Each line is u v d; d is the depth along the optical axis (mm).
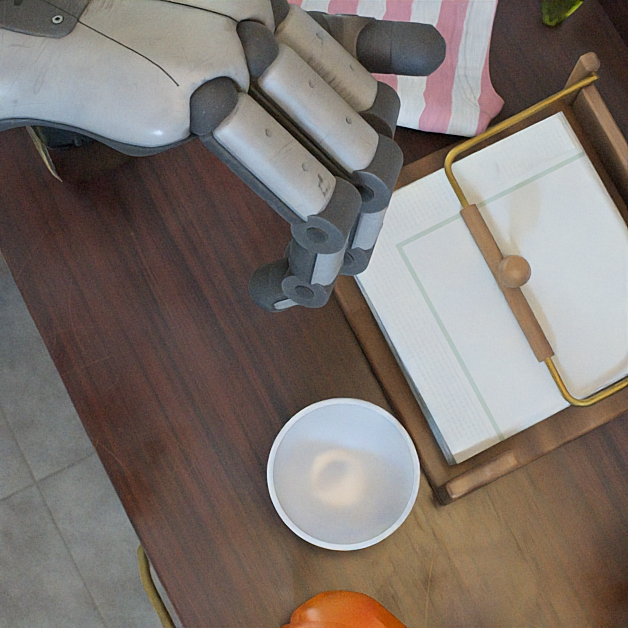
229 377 832
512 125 856
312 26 379
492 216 816
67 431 1685
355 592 757
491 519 818
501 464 772
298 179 357
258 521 815
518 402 794
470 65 871
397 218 815
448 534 816
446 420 791
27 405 1691
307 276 383
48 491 1670
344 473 813
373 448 811
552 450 818
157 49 345
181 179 857
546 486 822
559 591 810
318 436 810
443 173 821
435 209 816
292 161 356
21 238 847
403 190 818
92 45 347
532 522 818
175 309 840
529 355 799
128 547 1658
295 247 378
